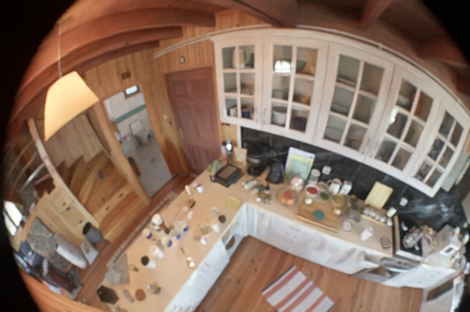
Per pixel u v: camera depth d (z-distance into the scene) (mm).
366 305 1178
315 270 1733
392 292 1162
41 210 691
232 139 1944
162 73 1705
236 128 1798
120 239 1940
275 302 1458
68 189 1187
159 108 2105
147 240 1162
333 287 1510
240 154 1832
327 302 1366
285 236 1651
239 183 1706
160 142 2557
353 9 414
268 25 841
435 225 895
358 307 1197
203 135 2251
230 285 1638
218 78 1096
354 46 502
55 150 1256
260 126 1224
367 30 504
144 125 4358
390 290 1203
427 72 355
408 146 649
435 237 858
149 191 2789
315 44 623
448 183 618
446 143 390
